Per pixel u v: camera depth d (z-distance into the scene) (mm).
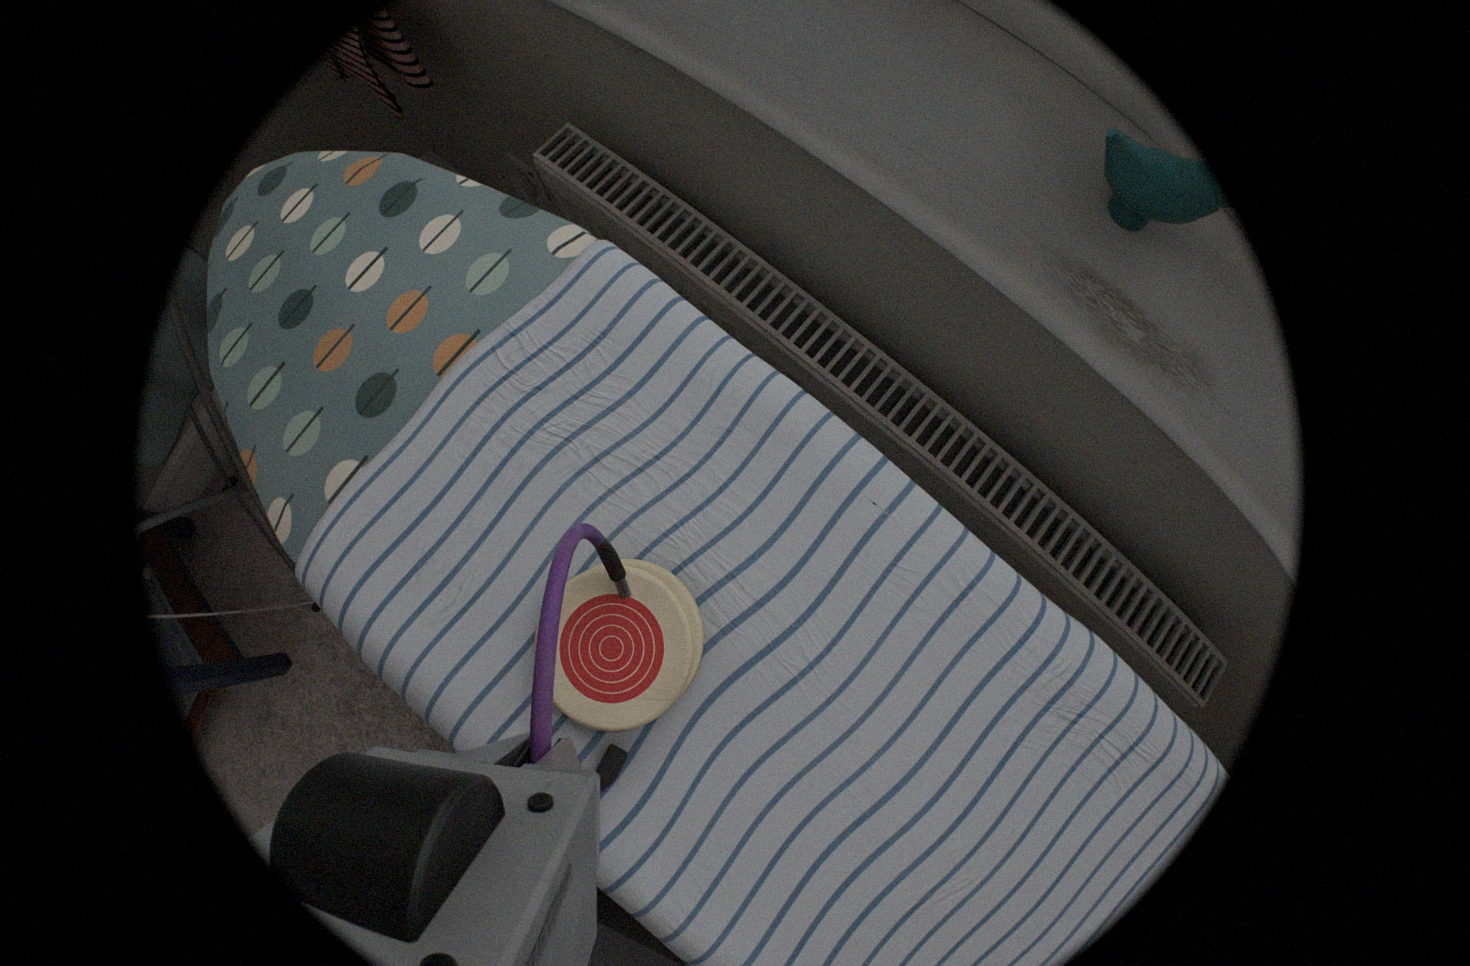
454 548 349
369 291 382
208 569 1255
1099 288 317
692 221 552
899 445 515
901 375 518
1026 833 312
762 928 306
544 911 87
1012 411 494
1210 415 303
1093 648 335
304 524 354
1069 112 340
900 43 351
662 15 359
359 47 562
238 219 400
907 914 306
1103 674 327
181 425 701
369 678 1206
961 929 303
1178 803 308
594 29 442
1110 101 339
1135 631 474
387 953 65
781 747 325
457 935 73
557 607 194
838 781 321
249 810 1150
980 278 388
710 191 556
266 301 384
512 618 341
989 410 522
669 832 318
